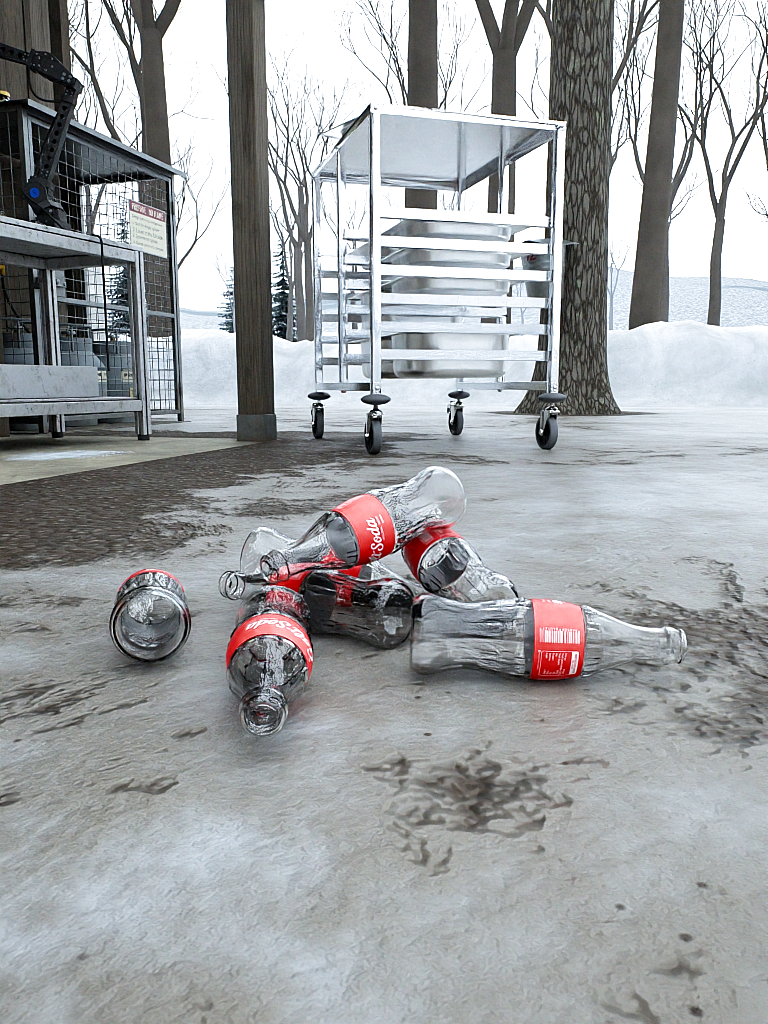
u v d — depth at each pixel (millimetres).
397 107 2077
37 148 3601
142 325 2784
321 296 2795
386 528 610
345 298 2466
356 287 2469
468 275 2223
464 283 2257
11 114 3148
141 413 2809
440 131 2294
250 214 2654
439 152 2502
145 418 2818
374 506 612
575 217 4973
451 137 2350
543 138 2337
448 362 2280
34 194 2618
